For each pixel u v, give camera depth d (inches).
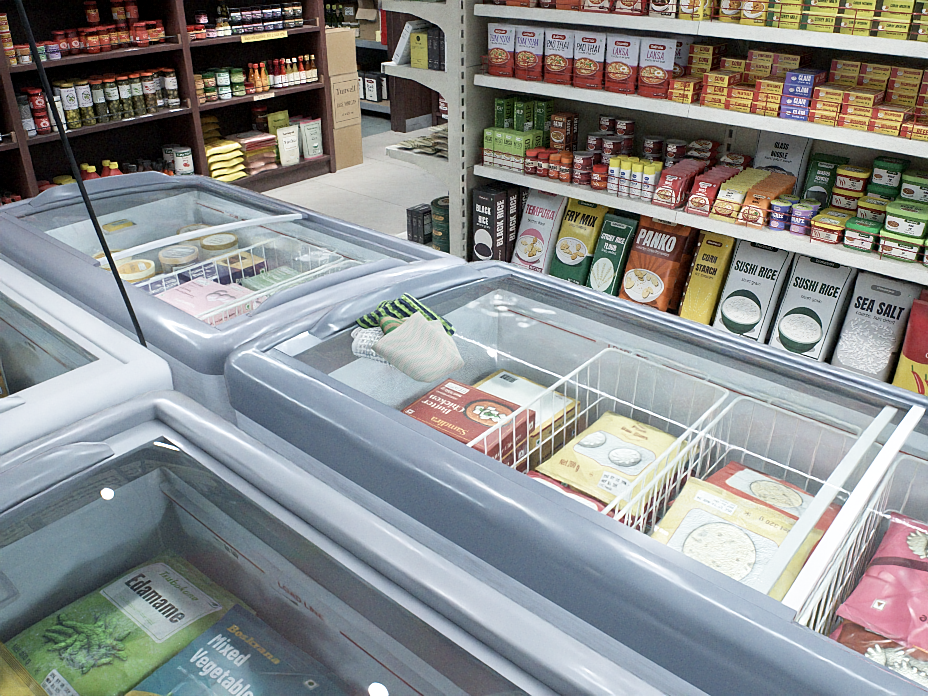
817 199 99.81
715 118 93.92
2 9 143.99
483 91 123.16
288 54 192.93
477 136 125.47
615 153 110.14
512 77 113.72
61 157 161.28
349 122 199.25
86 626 36.37
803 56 91.30
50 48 140.35
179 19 155.36
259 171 182.98
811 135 87.22
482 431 50.78
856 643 36.21
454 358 42.88
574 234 119.76
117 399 43.66
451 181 123.87
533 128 120.49
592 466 48.64
